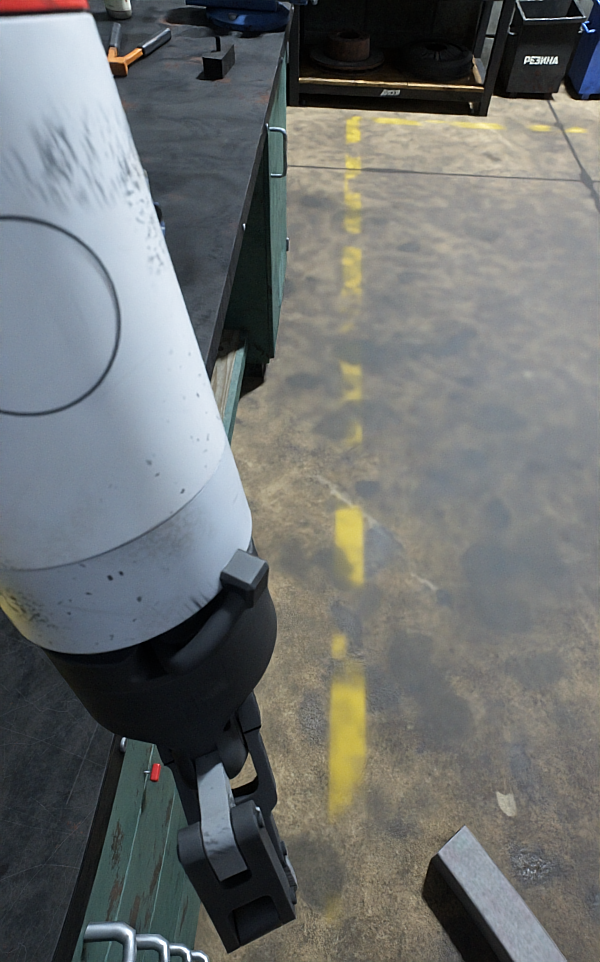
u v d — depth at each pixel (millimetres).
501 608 1484
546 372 2052
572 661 1406
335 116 3373
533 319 2240
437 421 1887
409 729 1296
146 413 136
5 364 114
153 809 656
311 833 1167
